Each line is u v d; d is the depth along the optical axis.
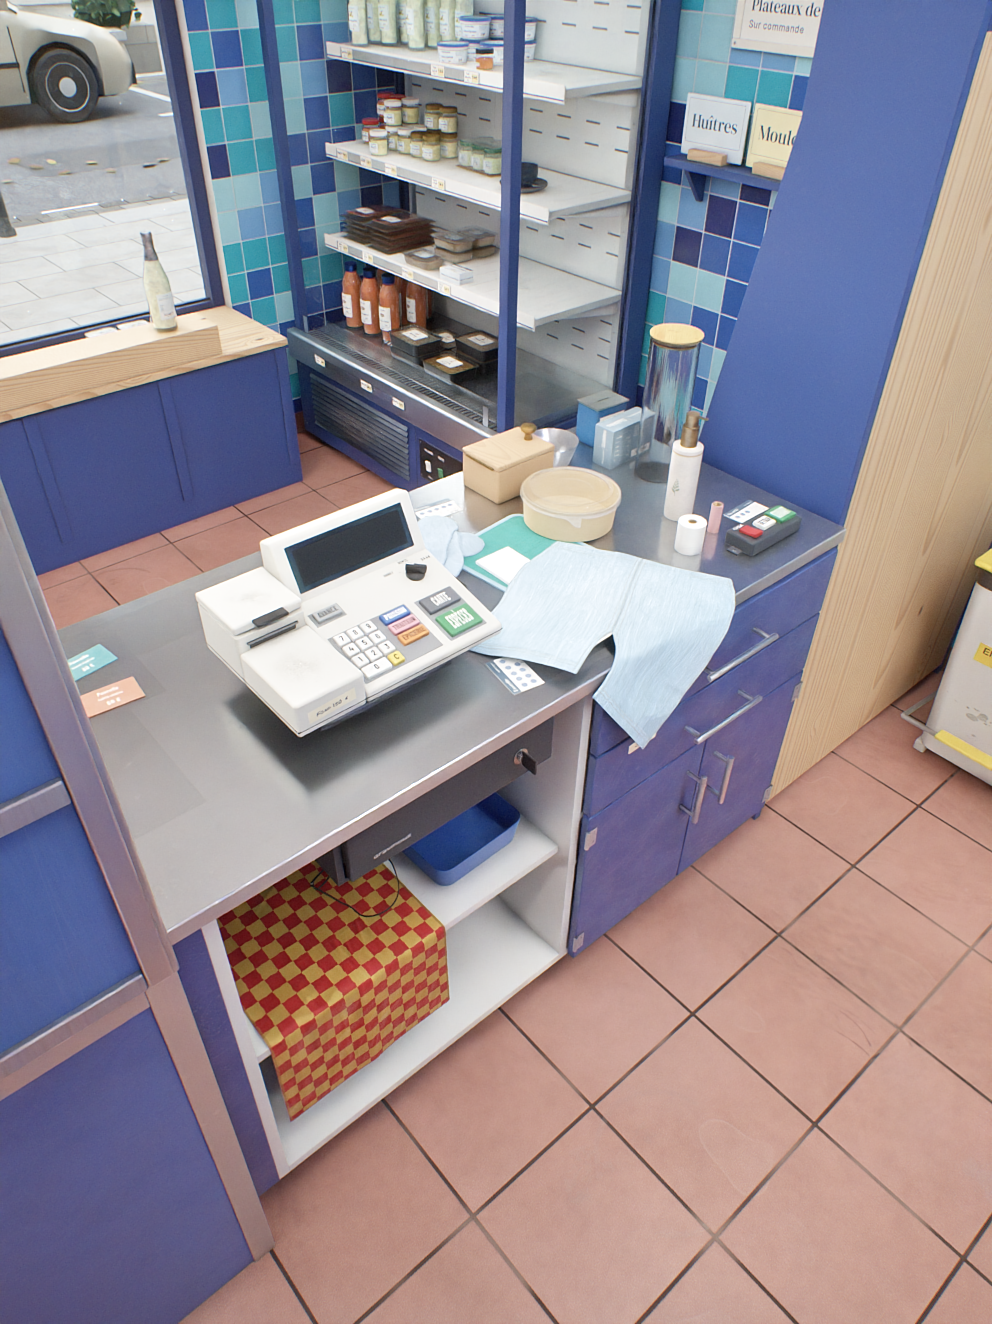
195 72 3.091
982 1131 1.784
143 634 1.512
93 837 0.858
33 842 0.828
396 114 3.233
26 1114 1.040
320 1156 1.737
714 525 1.756
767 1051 1.903
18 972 0.885
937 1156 1.748
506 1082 1.848
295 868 1.181
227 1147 1.353
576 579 1.630
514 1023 1.945
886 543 2.041
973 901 2.193
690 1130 1.780
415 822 1.327
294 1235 1.635
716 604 1.587
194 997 1.195
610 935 2.112
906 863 2.277
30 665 0.738
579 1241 1.632
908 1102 1.825
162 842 1.183
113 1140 1.170
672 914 2.157
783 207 1.645
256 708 1.378
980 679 2.321
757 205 2.680
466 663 1.463
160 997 1.088
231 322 3.459
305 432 4.053
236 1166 1.397
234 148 3.292
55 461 3.036
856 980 2.030
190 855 1.167
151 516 3.360
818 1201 1.685
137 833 1.193
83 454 3.085
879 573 2.103
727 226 2.781
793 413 1.801
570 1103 1.818
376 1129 1.776
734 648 1.703
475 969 1.895
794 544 1.740
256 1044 1.432
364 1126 1.780
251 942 1.569
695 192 2.773
